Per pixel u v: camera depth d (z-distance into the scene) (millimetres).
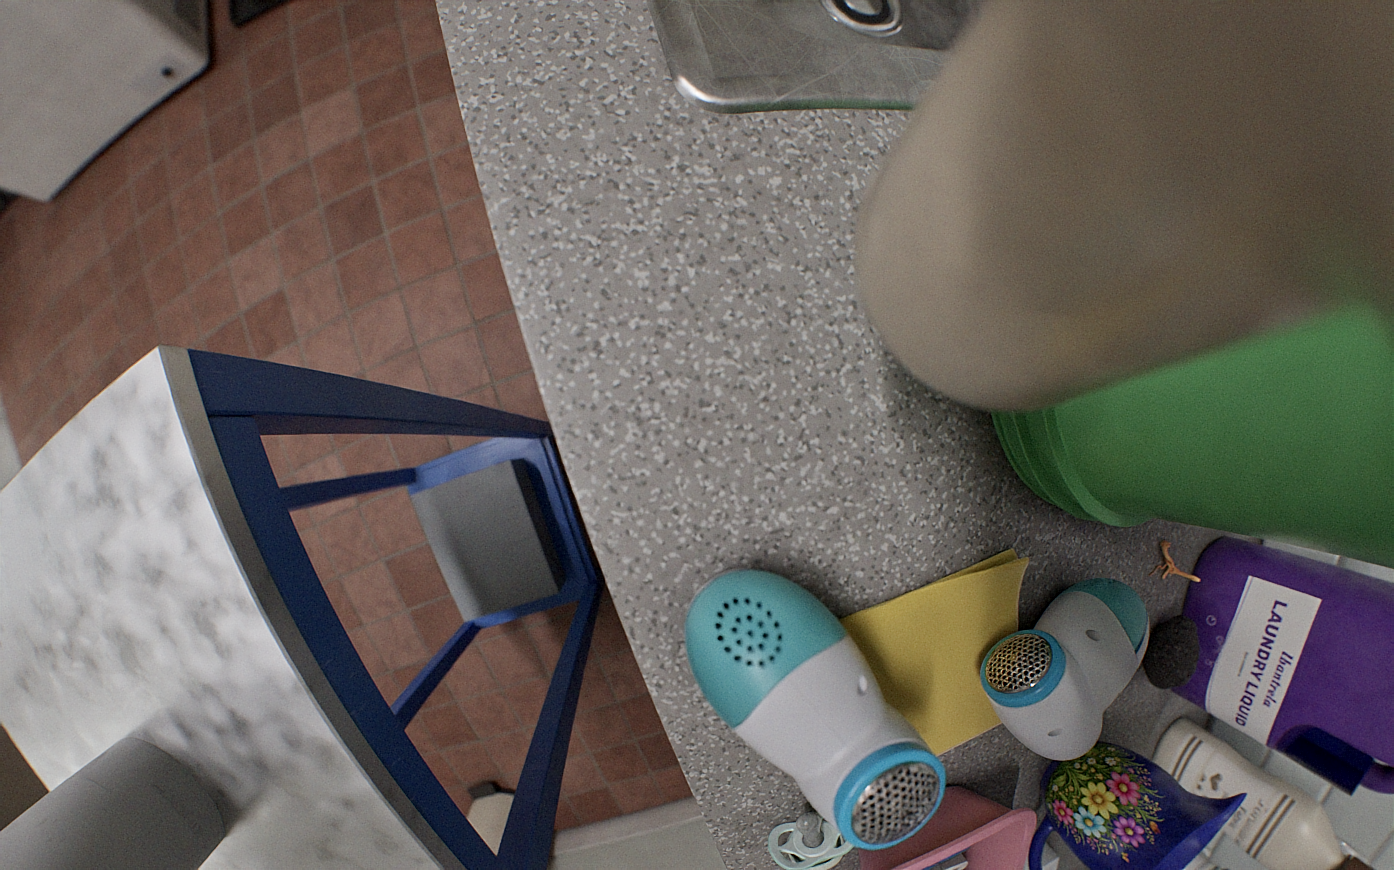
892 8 221
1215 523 125
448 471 830
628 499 182
